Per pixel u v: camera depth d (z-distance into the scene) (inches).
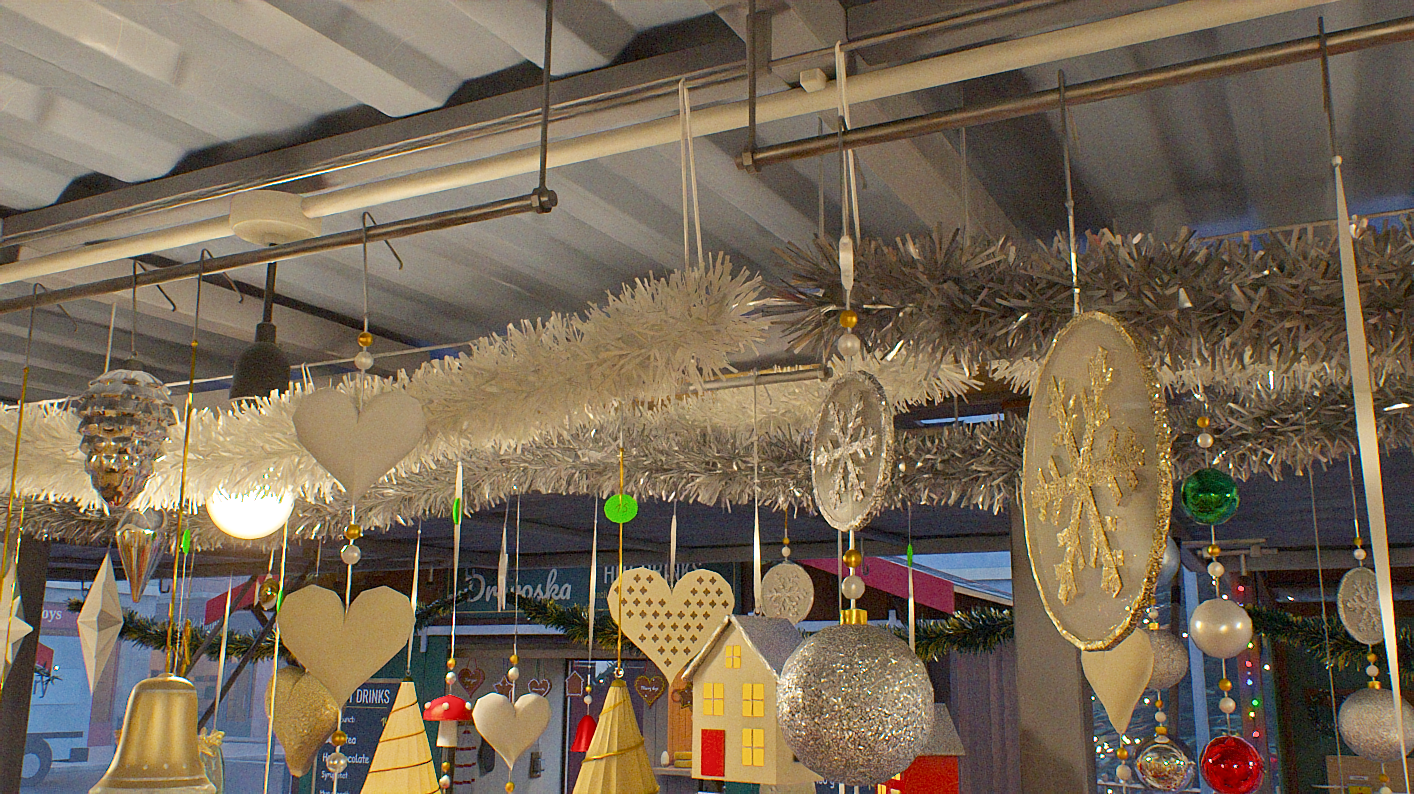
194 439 30.72
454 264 50.08
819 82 28.05
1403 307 19.21
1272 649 217.93
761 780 30.02
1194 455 34.11
